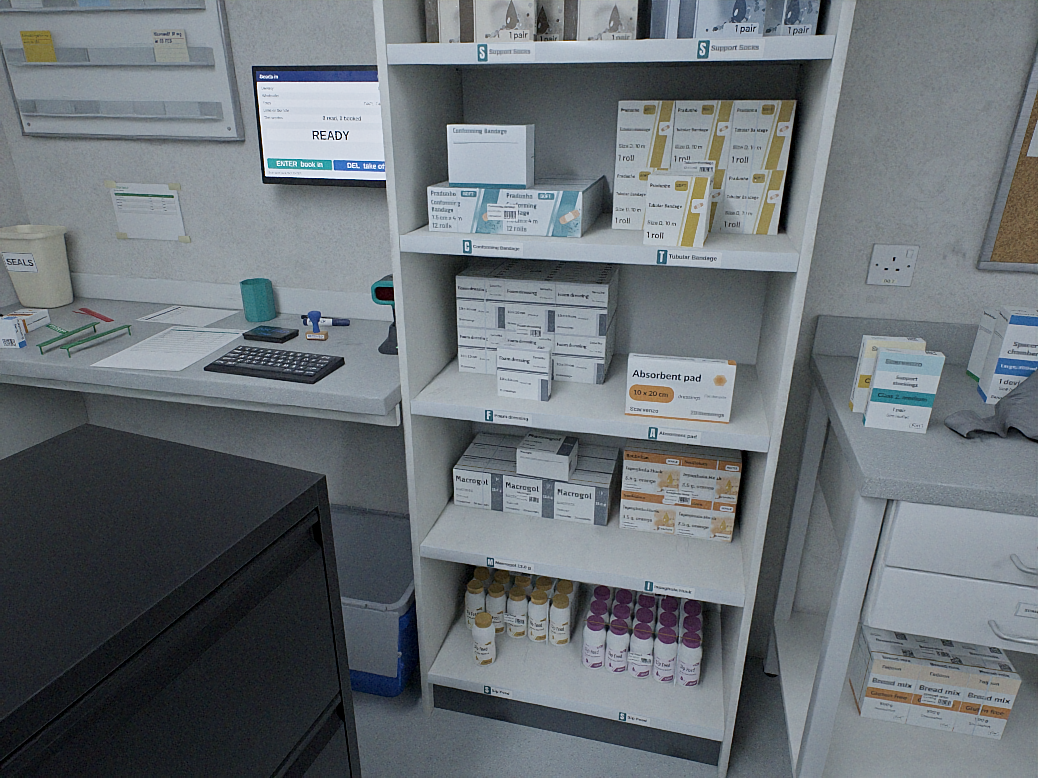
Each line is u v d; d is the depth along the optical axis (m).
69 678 0.569
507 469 1.693
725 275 1.584
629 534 1.620
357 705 1.808
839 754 1.448
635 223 1.373
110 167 1.871
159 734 0.668
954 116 1.376
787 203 1.368
